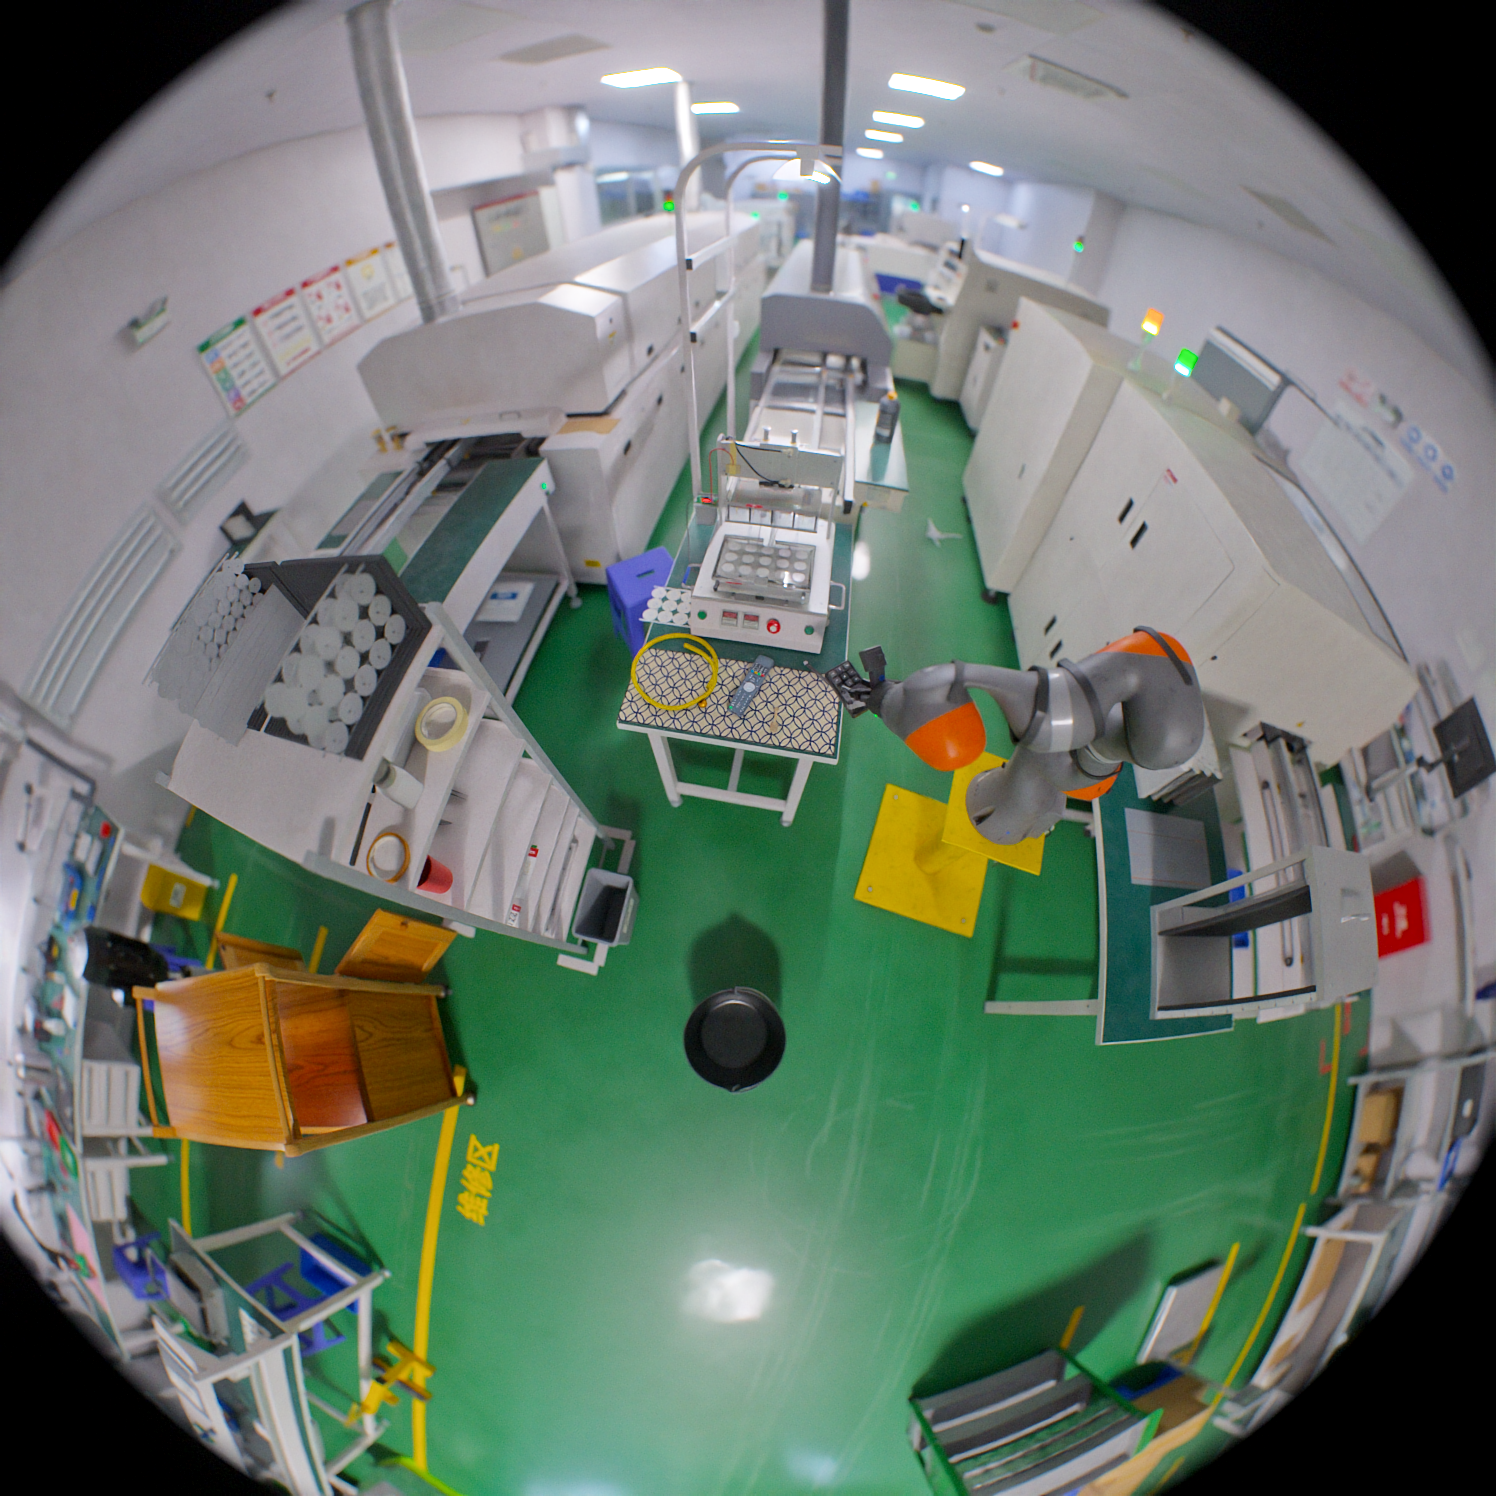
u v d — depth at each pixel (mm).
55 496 702
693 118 2349
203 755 618
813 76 1641
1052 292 2359
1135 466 1218
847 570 1574
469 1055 1550
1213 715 1157
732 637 1422
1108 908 1042
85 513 935
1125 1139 1242
